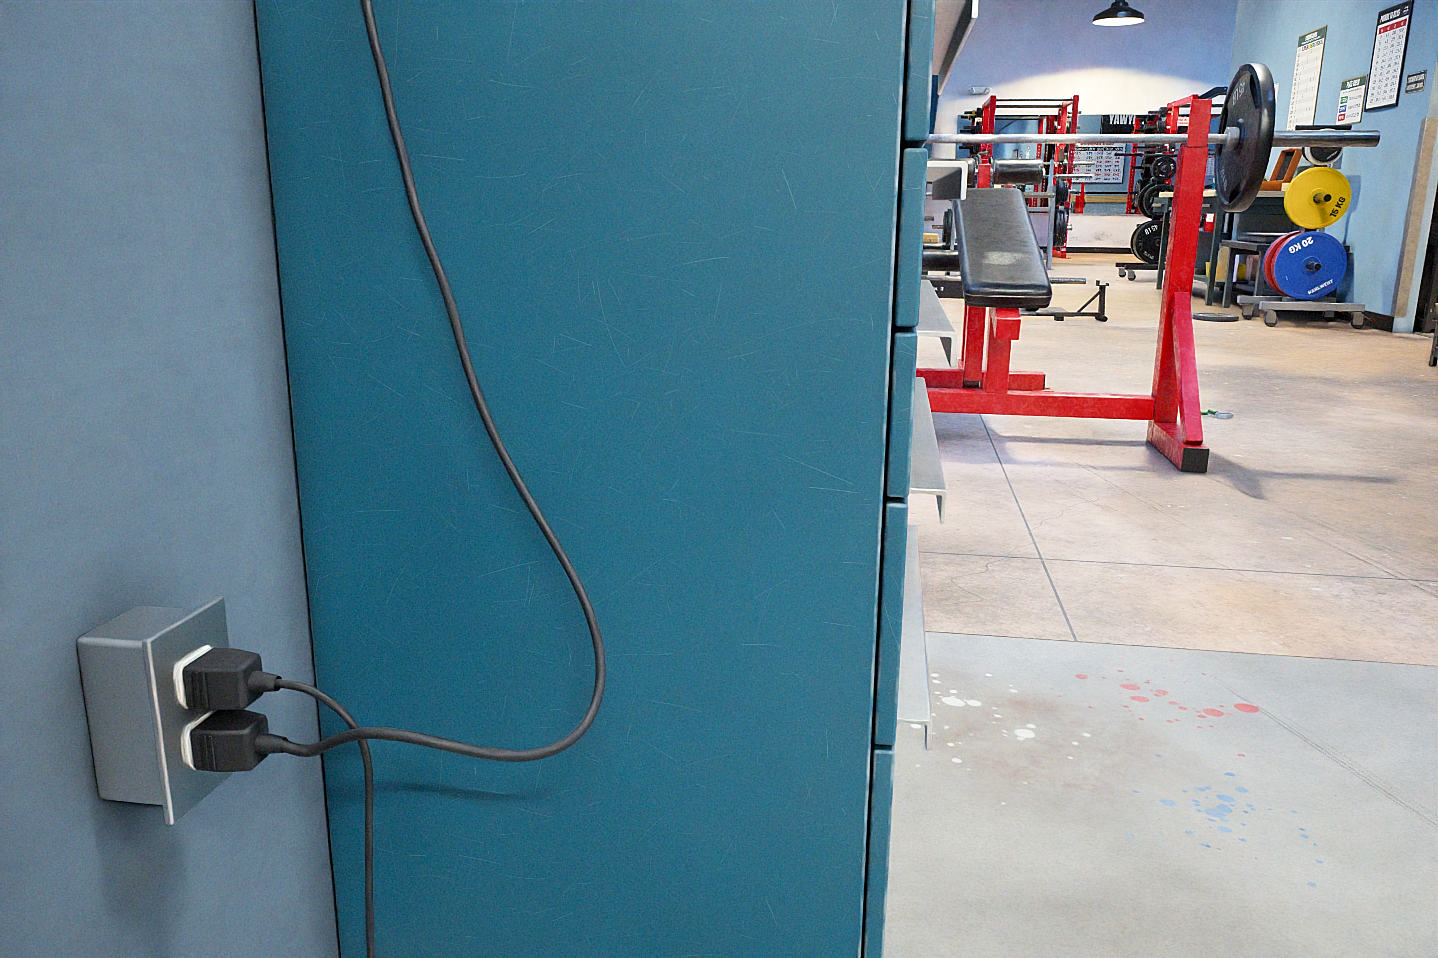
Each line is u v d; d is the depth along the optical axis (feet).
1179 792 4.867
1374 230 23.707
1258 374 16.902
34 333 1.836
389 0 2.358
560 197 2.403
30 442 1.839
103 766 2.017
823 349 2.392
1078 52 55.561
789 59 2.256
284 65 2.430
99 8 1.951
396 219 2.475
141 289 2.095
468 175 2.424
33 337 1.835
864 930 2.793
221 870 2.448
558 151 2.379
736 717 2.644
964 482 10.229
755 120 2.297
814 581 2.526
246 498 2.478
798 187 2.316
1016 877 4.244
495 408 2.548
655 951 2.846
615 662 2.660
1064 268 44.075
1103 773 5.024
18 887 1.858
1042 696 5.800
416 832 2.875
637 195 2.375
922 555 8.104
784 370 2.417
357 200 2.479
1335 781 4.971
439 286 2.352
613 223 2.398
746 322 2.404
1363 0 24.819
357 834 2.907
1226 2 53.949
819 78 2.256
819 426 2.435
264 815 2.614
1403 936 3.920
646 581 2.594
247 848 2.548
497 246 2.453
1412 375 16.931
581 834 2.795
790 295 2.374
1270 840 4.505
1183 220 11.305
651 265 2.407
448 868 2.887
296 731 2.743
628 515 2.560
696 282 2.400
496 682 2.726
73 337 1.925
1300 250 23.445
